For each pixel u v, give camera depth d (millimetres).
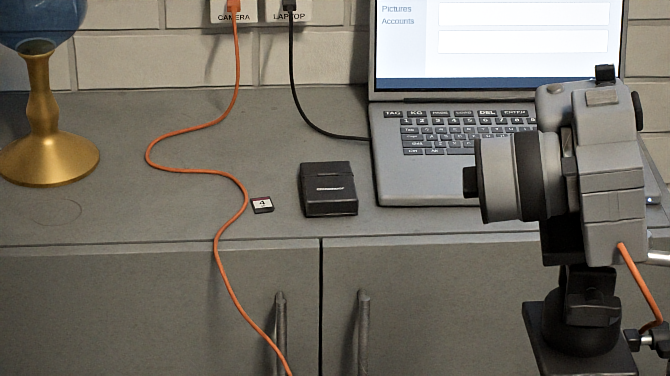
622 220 994
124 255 1573
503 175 1028
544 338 1124
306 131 1805
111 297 1602
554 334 1109
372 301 1631
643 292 990
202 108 1853
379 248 1593
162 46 1866
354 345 1662
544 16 1804
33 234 1597
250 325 1636
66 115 1832
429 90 1826
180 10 1841
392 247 1594
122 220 1623
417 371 1690
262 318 1632
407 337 1662
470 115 1805
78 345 1634
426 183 1666
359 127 1815
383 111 1811
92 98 1872
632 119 1000
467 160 1713
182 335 1637
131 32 1852
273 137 1791
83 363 1648
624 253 996
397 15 1796
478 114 1808
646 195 1655
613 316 1051
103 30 1848
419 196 1645
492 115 1806
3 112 1837
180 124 1816
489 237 1607
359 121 1829
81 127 1806
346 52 1890
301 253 1589
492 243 1601
